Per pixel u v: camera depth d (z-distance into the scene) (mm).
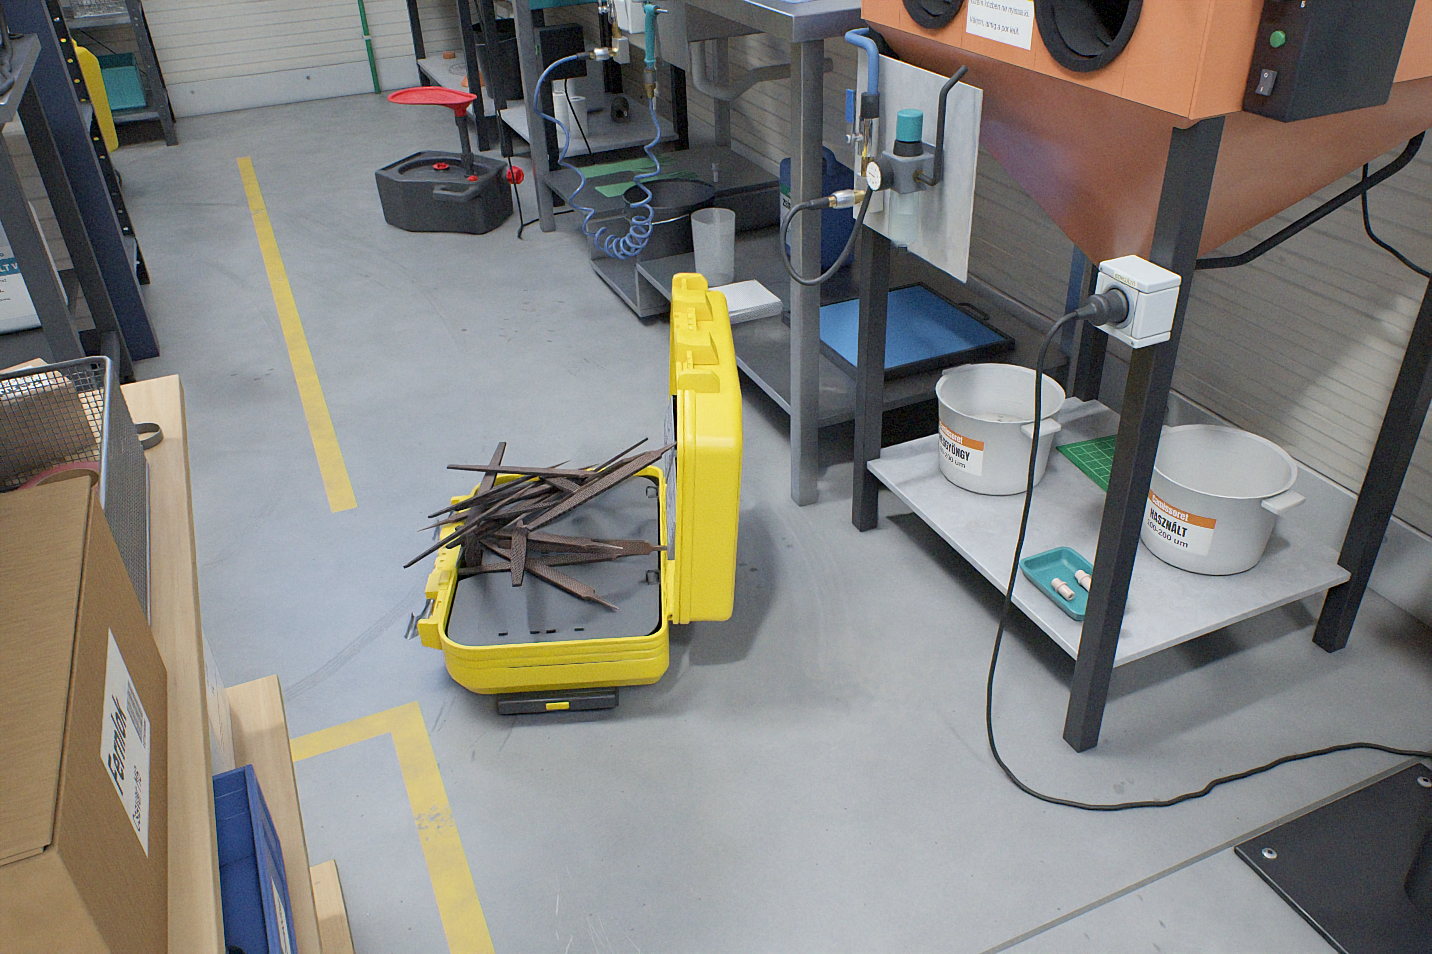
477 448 2415
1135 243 1474
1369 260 1763
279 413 2585
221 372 2781
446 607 1714
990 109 1514
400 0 5145
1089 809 1521
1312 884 1397
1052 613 1636
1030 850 1471
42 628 515
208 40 4915
